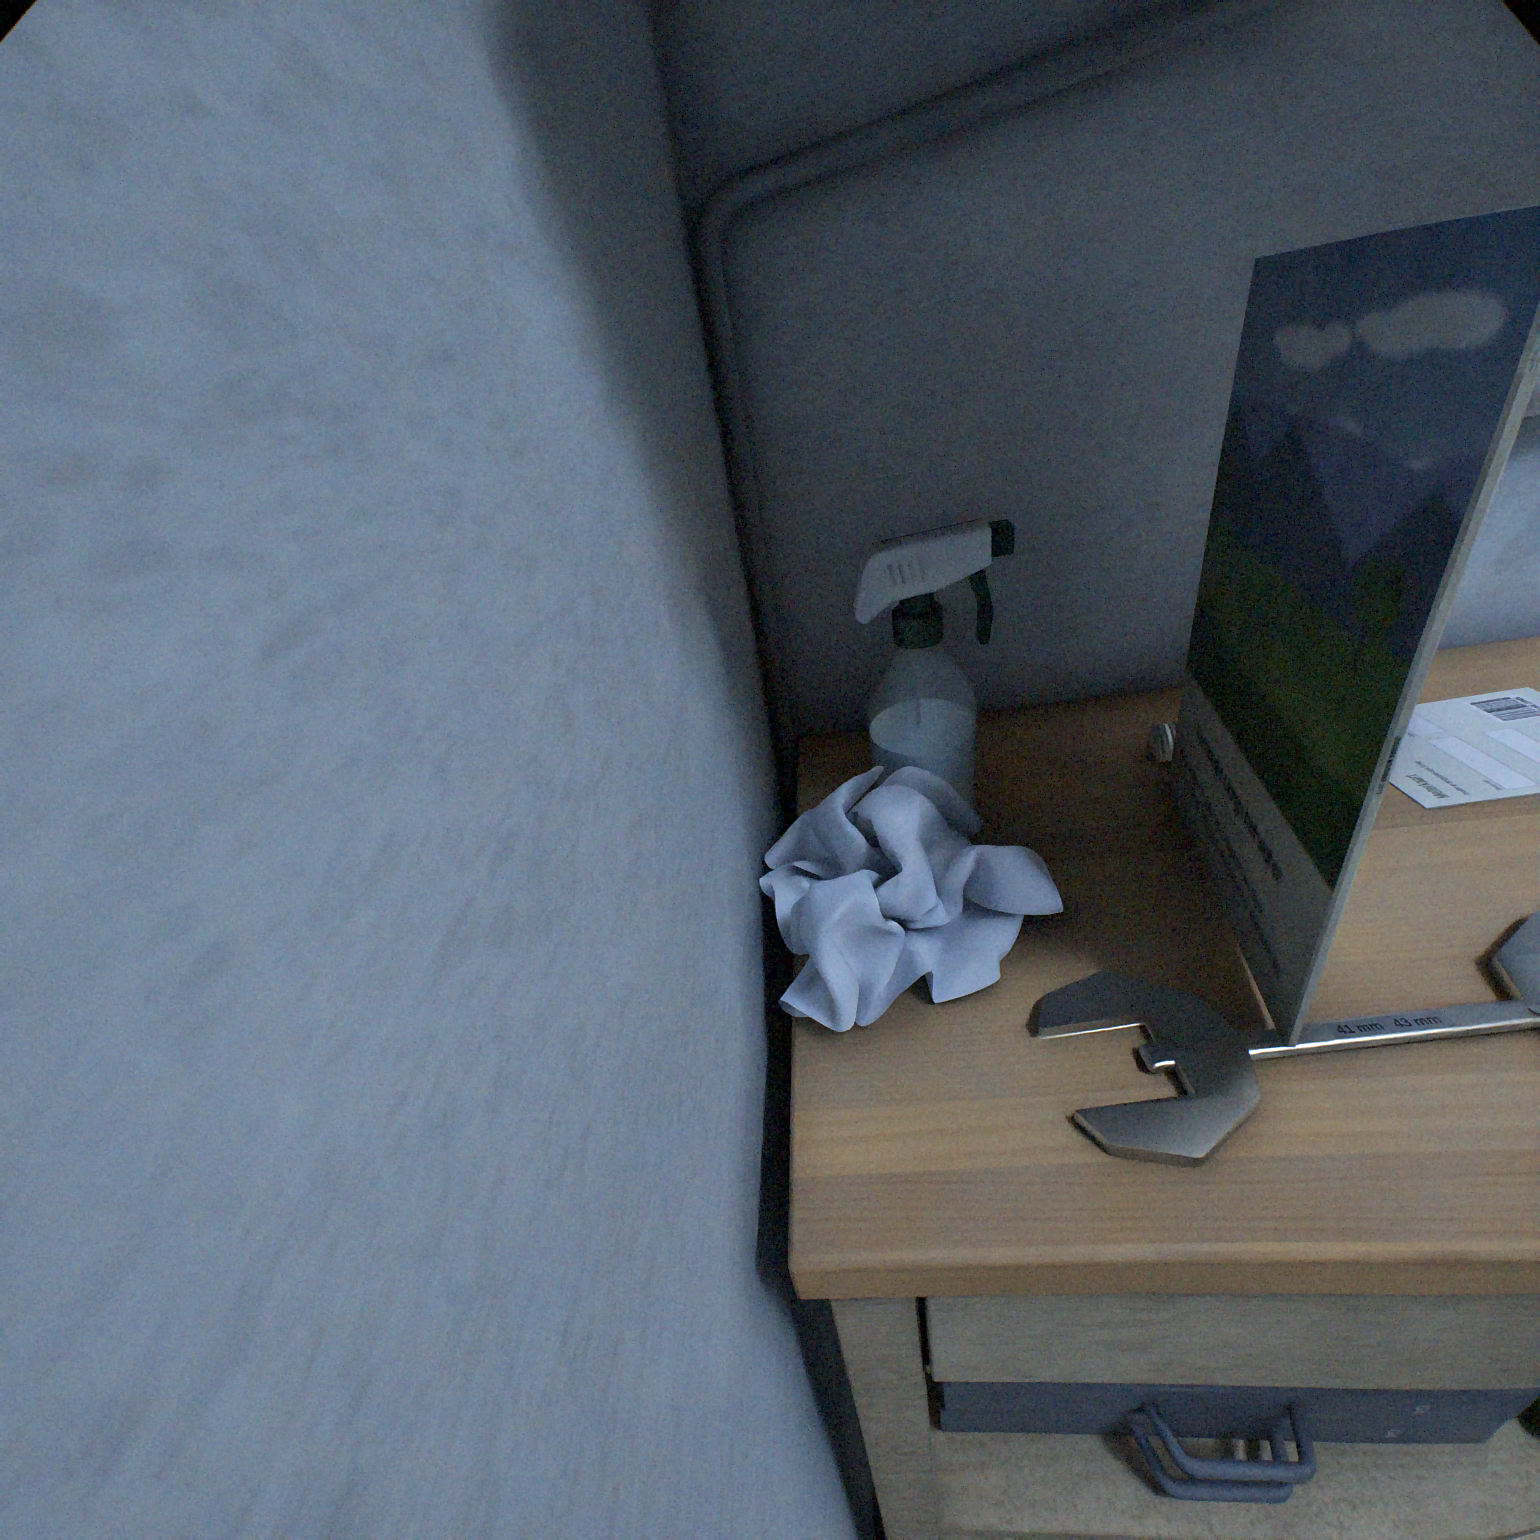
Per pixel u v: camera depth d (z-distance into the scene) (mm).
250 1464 69
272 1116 74
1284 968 300
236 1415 68
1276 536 304
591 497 196
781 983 489
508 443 147
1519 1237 243
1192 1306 295
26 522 58
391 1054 93
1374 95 385
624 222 268
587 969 160
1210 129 394
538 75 190
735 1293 265
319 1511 76
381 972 92
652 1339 175
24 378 59
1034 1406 515
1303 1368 321
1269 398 311
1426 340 209
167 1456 61
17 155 60
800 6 375
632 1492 155
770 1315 327
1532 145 391
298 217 93
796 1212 290
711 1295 232
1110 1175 279
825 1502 439
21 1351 52
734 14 378
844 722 607
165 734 67
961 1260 265
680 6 378
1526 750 434
